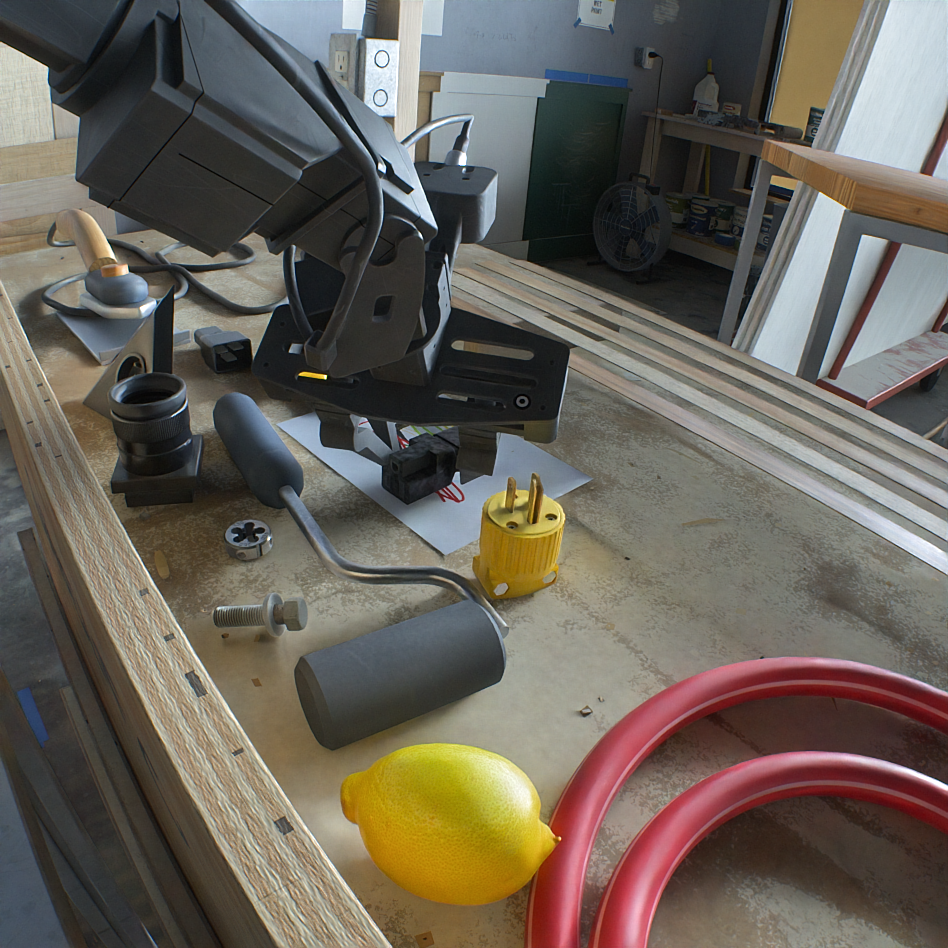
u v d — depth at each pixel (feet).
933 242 2.485
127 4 0.457
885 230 2.496
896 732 0.962
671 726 0.901
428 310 0.978
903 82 4.599
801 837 0.813
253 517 1.269
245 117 0.492
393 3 2.758
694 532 1.354
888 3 3.870
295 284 0.830
